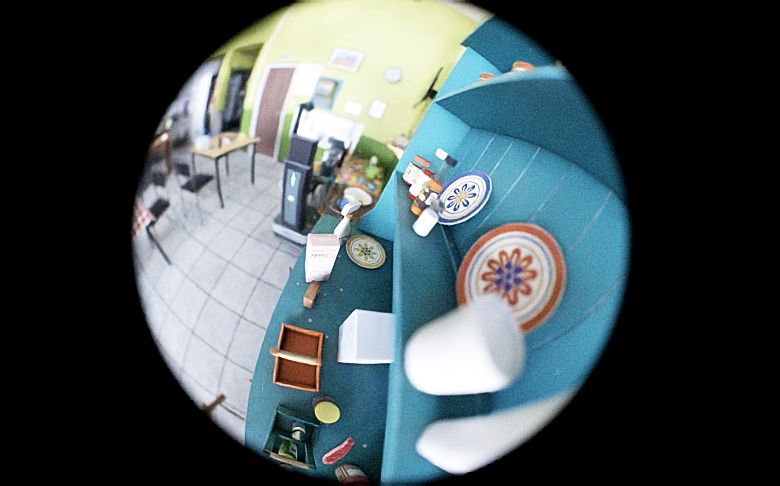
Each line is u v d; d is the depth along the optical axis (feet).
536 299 0.455
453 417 0.307
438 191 1.149
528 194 0.690
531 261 0.566
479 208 1.032
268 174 7.155
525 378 0.308
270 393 0.691
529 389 0.247
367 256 2.422
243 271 3.575
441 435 0.192
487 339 0.308
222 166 5.740
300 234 4.619
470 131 1.522
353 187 4.291
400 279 0.758
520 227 0.687
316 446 0.421
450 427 0.213
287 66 4.269
